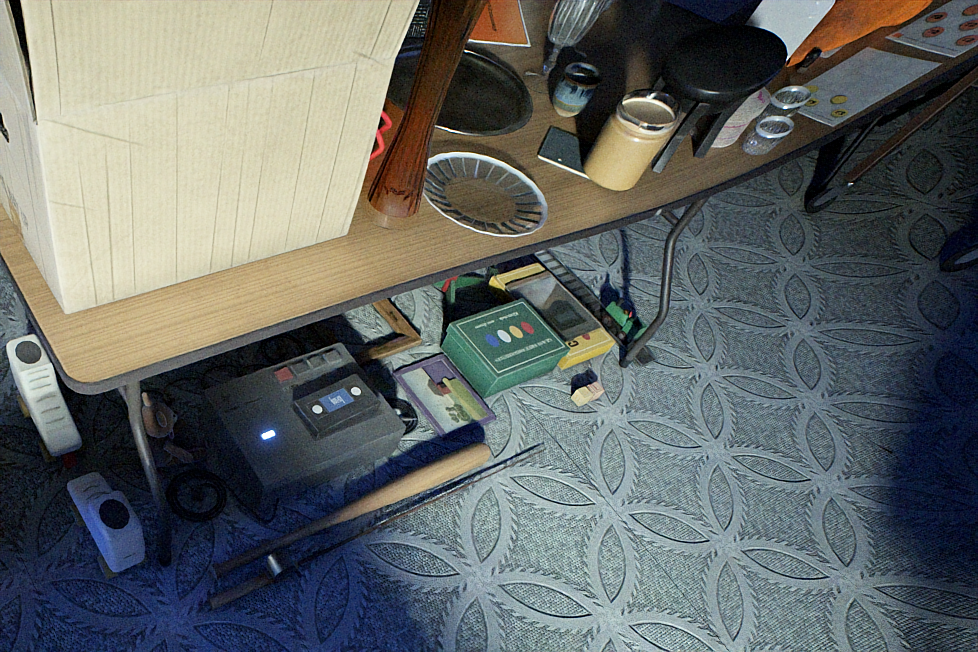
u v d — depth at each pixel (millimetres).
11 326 1725
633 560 1614
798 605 1613
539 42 1232
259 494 1499
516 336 1800
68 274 724
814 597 1630
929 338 2112
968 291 2207
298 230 842
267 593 1459
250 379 1591
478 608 1503
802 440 1883
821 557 1691
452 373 1825
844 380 2015
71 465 1506
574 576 1572
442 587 1517
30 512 1483
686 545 1656
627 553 1622
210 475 1577
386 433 1563
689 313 2092
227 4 553
